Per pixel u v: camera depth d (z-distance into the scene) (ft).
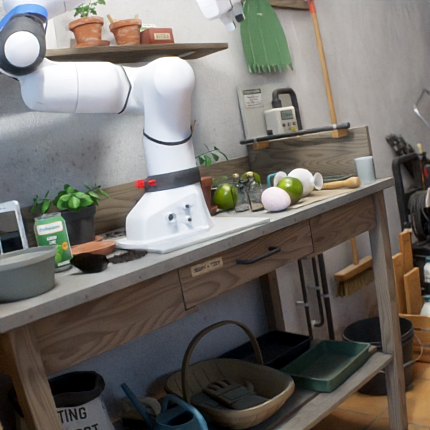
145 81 3.796
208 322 6.305
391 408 5.742
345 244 8.242
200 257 3.609
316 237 4.709
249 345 6.346
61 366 3.044
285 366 5.476
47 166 4.996
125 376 5.498
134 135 5.679
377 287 5.570
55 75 3.599
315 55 7.925
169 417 4.212
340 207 4.973
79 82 3.655
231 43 6.715
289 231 4.456
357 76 8.699
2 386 4.584
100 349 3.230
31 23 3.300
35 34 3.292
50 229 3.573
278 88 6.990
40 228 3.571
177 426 4.053
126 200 5.444
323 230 4.782
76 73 3.656
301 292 7.486
